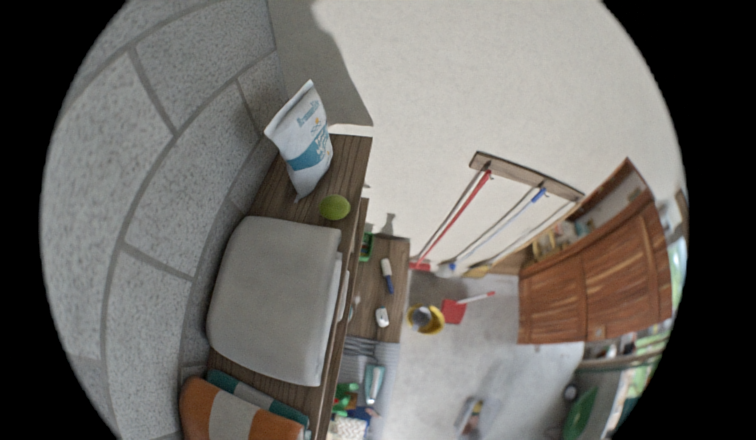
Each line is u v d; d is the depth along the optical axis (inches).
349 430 31.15
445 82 17.91
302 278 14.81
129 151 5.22
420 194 37.71
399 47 15.37
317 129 16.36
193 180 11.39
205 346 12.75
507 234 44.45
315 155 16.77
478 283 82.02
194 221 12.14
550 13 5.07
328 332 14.27
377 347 42.37
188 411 6.32
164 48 4.34
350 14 12.49
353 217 19.46
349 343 42.46
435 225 47.18
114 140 3.87
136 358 4.87
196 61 7.50
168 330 8.74
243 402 9.00
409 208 42.70
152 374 5.74
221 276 14.31
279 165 22.50
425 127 24.35
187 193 11.01
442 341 71.40
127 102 3.81
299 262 15.30
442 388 61.82
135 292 6.30
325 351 14.14
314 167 17.74
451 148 26.46
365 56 16.92
